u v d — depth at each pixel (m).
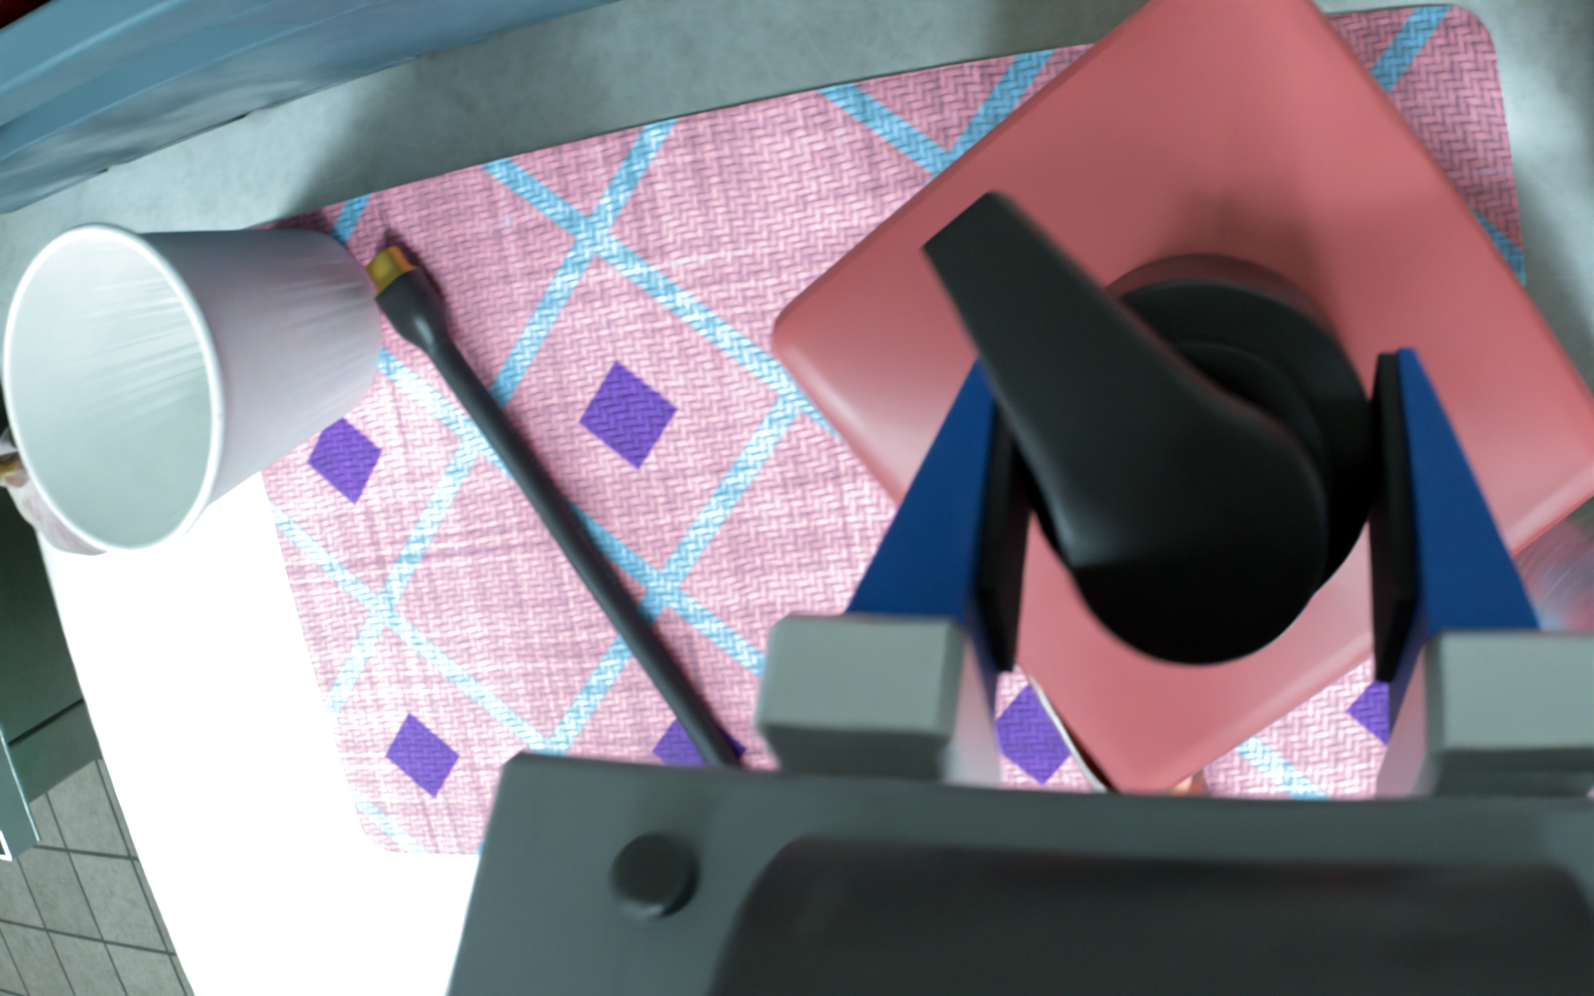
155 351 0.316
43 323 0.277
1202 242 0.144
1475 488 0.111
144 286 0.304
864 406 0.166
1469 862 0.078
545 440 0.324
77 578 0.389
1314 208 0.142
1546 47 0.238
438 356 0.314
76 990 1.905
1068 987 0.071
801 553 0.313
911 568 0.119
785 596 0.318
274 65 0.257
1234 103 0.141
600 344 0.313
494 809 0.102
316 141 0.321
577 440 0.321
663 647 0.327
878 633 0.111
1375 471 0.121
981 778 0.121
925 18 0.274
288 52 0.247
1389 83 0.249
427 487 0.337
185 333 0.326
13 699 0.902
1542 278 0.252
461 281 0.319
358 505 0.345
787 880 0.081
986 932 0.075
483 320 0.320
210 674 0.381
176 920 0.422
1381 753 0.288
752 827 0.097
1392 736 0.115
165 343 0.319
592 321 0.312
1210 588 0.103
